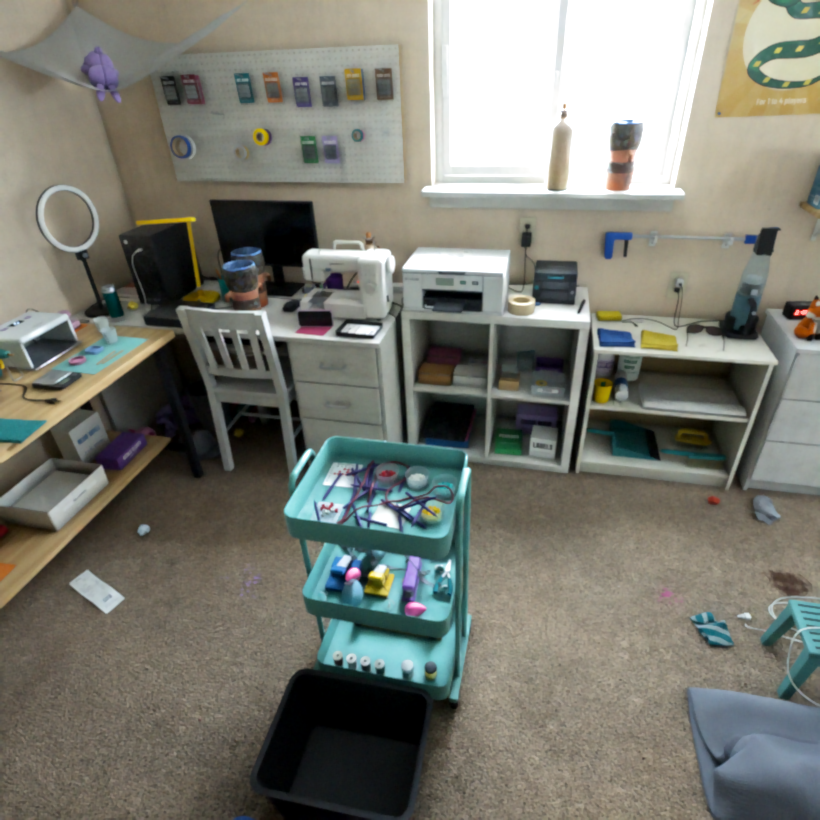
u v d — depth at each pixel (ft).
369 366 7.428
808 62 6.303
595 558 7.126
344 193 8.330
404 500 4.786
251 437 9.691
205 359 7.935
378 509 4.692
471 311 7.486
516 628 6.304
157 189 8.986
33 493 7.281
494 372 8.424
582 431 8.133
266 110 7.859
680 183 7.255
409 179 8.005
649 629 6.234
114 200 8.960
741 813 4.620
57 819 4.859
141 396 9.857
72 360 6.844
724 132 6.846
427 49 7.080
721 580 6.766
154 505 8.282
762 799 4.611
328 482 5.013
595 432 8.769
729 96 6.637
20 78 7.220
